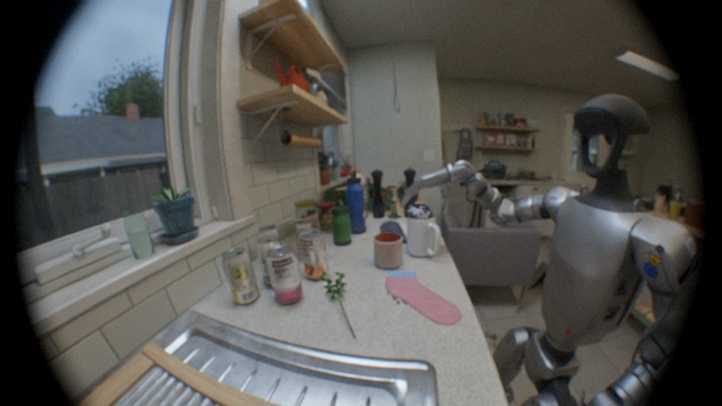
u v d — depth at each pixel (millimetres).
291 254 400
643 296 671
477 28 1323
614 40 779
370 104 1924
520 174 2379
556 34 1074
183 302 352
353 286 472
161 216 338
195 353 255
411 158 1981
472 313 338
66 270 155
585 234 237
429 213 567
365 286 469
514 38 1342
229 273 373
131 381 145
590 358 689
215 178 517
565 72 1692
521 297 1257
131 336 219
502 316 1296
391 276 498
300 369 253
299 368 254
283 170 809
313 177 1103
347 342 307
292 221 881
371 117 1956
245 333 313
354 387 227
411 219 573
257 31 523
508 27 1202
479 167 2861
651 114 1585
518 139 2610
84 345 132
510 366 435
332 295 418
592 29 807
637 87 1257
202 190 507
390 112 1907
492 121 2548
